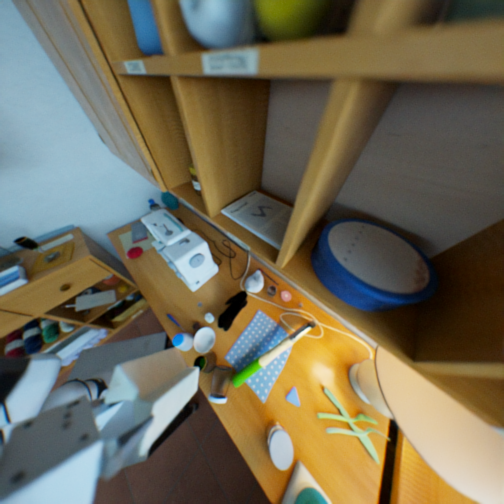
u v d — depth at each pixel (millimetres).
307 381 532
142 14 255
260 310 694
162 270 826
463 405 193
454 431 227
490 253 211
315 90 290
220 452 849
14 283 622
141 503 742
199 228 1065
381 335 235
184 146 494
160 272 817
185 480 787
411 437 282
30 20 440
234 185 423
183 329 634
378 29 86
